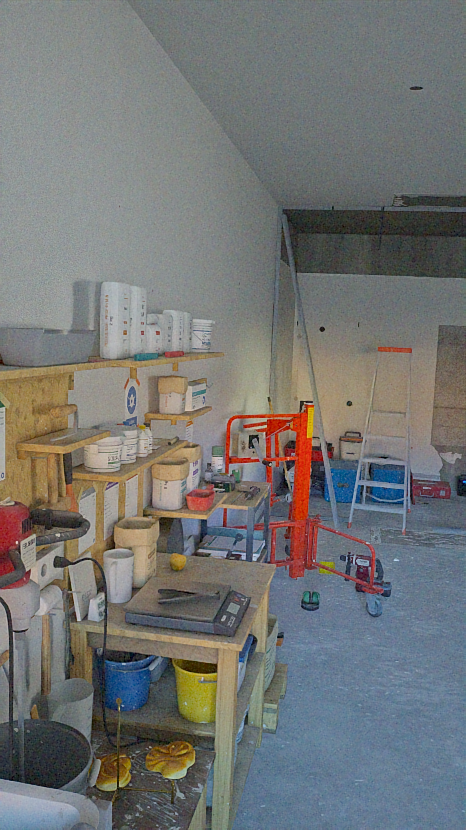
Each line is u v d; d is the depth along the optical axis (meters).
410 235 8.070
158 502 3.079
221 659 2.227
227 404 4.774
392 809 2.623
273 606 4.583
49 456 1.926
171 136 3.136
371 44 2.794
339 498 7.477
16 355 1.691
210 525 4.485
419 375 8.230
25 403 1.890
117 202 2.549
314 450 7.931
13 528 1.519
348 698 3.443
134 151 2.685
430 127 3.876
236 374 5.023
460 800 2.685
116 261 2.580
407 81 3.187
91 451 2.230
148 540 2.603
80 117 2.188
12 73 1.769
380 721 3.242
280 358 7.368
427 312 8.132
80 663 2.325
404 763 2.919
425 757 2.966
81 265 2.277
